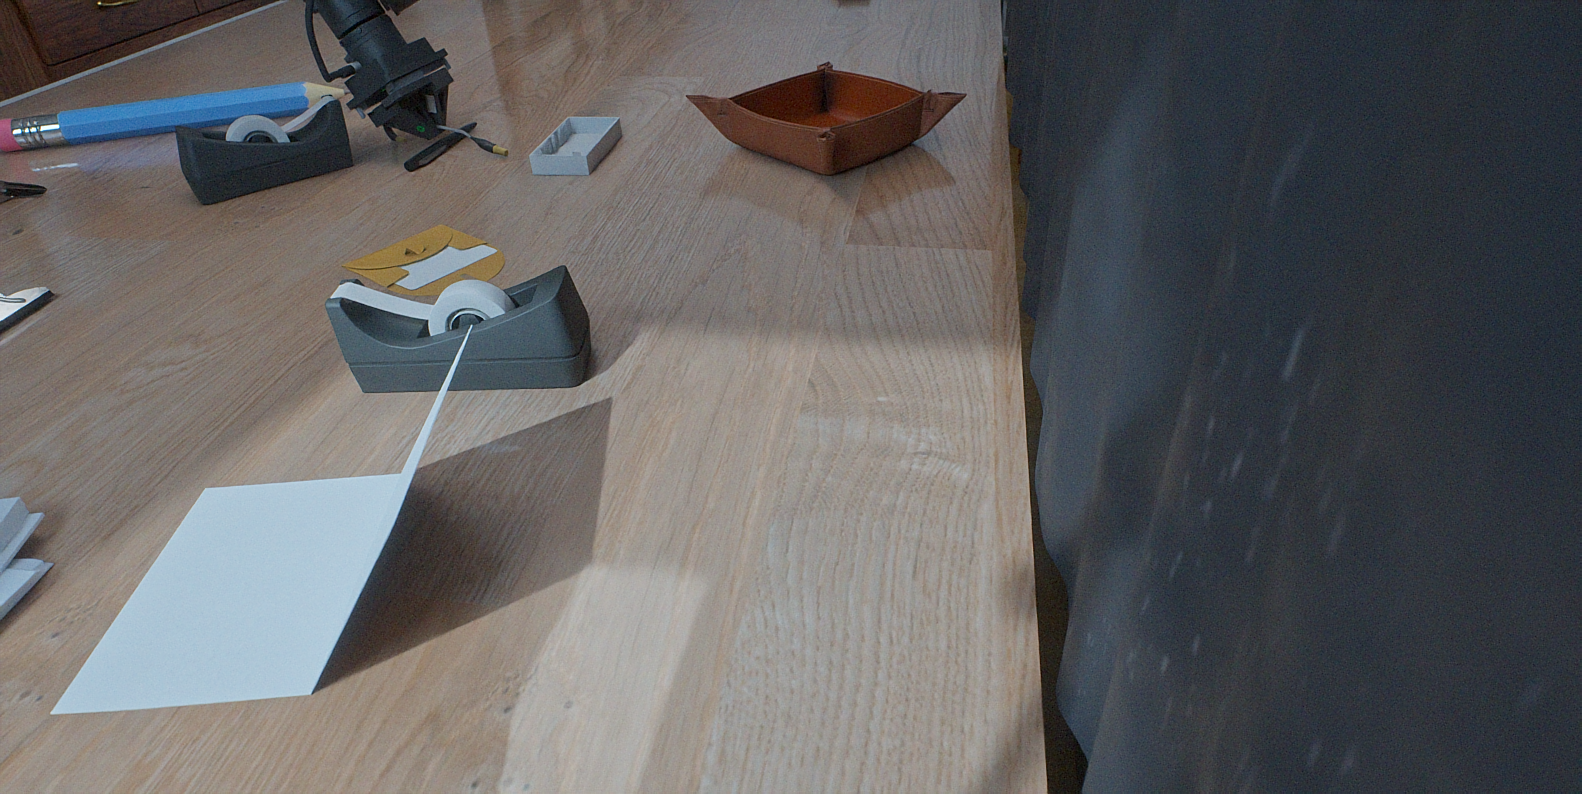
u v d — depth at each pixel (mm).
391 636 449
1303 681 151
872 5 1512
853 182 897
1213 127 246
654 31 1425
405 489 394
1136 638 249
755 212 847
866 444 558
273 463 566
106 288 771
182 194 940
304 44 1443
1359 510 135
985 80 1152
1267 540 187
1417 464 121
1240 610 200
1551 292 99
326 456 569
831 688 414
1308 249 168
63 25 1828
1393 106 144
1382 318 133
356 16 939
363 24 943
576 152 927
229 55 1404
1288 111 169
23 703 424
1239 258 188
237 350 679
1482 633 110
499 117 1106
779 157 938
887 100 1001
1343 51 154
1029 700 405
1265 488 188
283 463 565
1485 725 109
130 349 686
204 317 723
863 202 857
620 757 389
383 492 538
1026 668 419
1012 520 499
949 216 824
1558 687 98
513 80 1233
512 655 436
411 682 426
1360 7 150
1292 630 156
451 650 440
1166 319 280
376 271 773
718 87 1171
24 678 436
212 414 612
